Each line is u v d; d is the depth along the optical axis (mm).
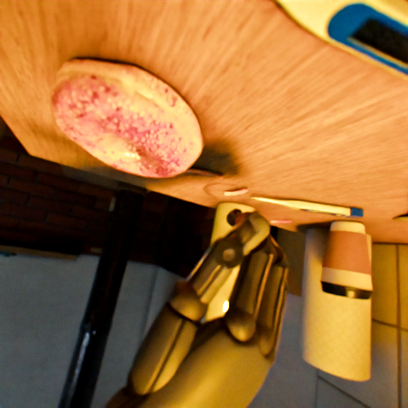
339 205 276
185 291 99
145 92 112
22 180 1346
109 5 88
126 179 339
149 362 90
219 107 136
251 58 99
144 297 1612
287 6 69
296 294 604
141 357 94
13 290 1288
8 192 1307
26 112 188
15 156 1343
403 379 377
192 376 86
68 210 1434
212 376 86
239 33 89
